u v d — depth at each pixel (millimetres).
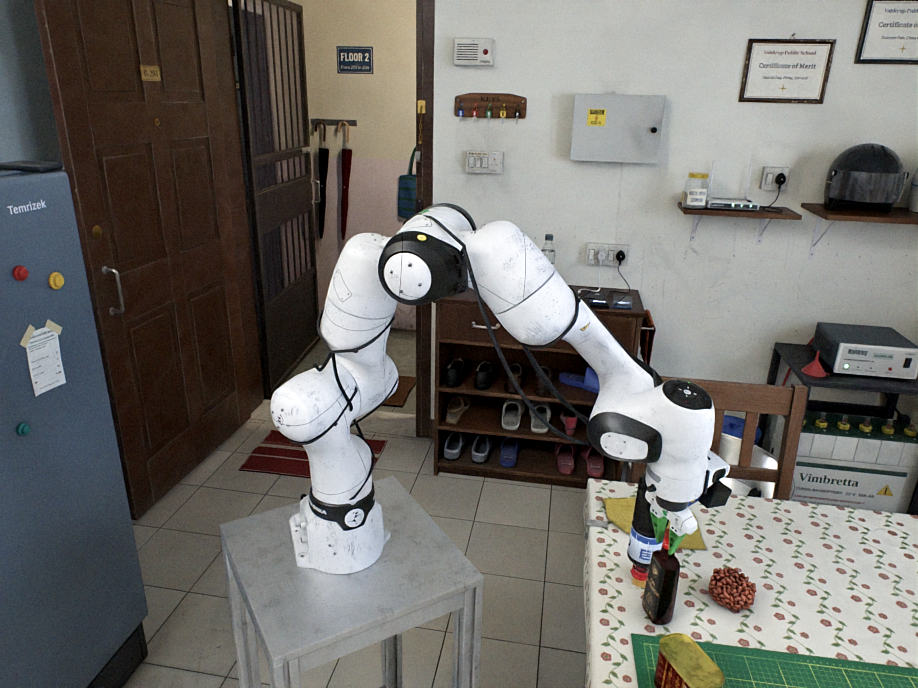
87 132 2151
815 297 2728
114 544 1732
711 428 941
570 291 954
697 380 1826
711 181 2613
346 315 1003
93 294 2261
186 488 2837
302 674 1946
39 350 1425
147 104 2421
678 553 1323
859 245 2629
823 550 1342
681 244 2750
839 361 2438
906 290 2656
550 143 2702
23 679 1461
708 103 2547
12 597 1411
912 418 2832
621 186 2711
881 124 2468
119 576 1764
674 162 2643
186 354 2811
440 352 2789
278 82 3520
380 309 1004
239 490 2831
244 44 3046
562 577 2363
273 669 1028
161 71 2491
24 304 1377
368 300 987
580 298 955
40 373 1433
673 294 2828
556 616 2185
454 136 2760
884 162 2272
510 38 2591
